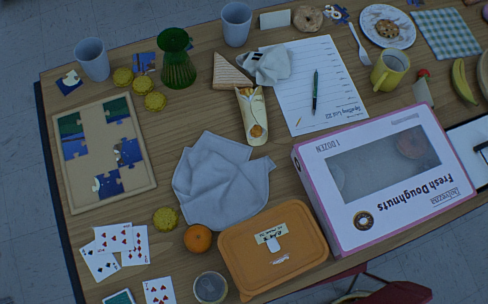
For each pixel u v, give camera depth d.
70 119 0.991
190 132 0.997
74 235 0.884
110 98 1.015
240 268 0.811
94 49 1.012
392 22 1.149
